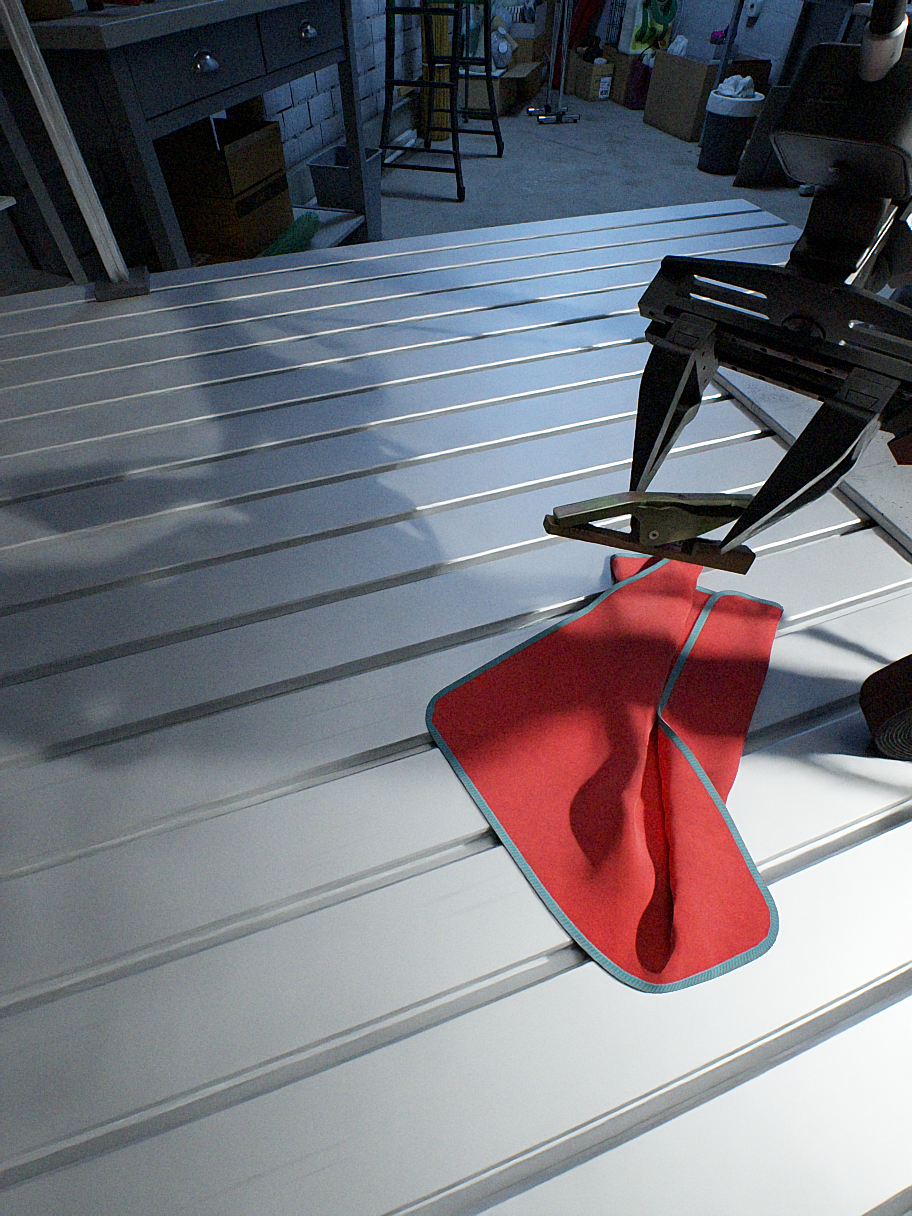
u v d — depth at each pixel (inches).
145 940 10.12
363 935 10.20
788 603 14.91
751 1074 8.96
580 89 175.41
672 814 11.15
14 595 15.11
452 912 10.43
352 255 29.03
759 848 11.10
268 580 15.42
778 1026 9.32
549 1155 8.69
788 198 117.72
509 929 10.26
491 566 15.72
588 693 13.17
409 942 10.13
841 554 16.00
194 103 50.87
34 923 10.27
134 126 45.00
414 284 26.84
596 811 11.28
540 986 9.71
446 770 12.12
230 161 66.87
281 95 96.51
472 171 127.69
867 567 15.69
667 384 10.64
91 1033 9.26
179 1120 8.93
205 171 67.58
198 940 10.54
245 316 24.91
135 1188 8.09
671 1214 7.93
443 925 10.30
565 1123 8.58
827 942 10.07
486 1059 9.08
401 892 10.64
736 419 20.04
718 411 20.35
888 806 11.61
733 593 15.00
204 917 10.37
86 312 25.33
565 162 132.30
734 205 34.00
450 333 23.86
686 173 127.68
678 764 11.62
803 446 9.43
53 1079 8.87
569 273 27.96
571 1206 8.00
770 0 133.88
